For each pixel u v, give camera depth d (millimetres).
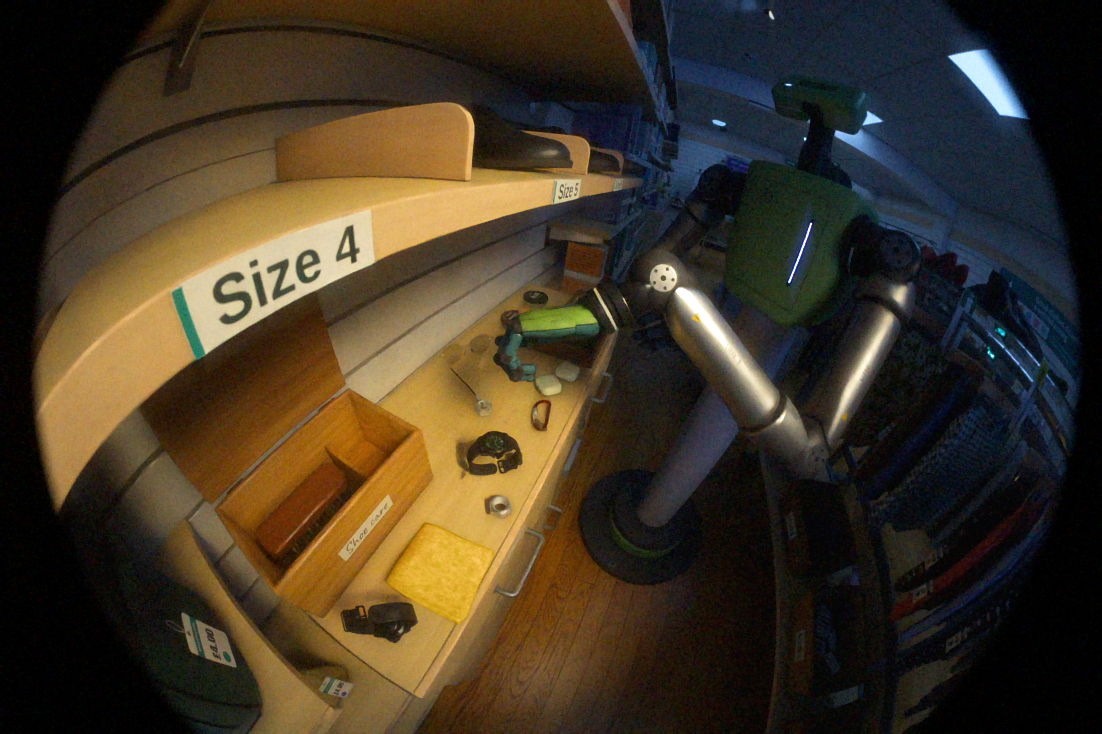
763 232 516
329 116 254
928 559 240
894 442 492
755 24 1205
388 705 241
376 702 238
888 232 306
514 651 744
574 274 1137
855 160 2818
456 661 312
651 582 962
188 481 185
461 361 682
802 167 425
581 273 1126
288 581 183
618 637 813
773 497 978
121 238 73
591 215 1138
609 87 546
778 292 510
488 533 387
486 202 166
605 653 762
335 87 237
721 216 693
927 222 2229
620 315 353
